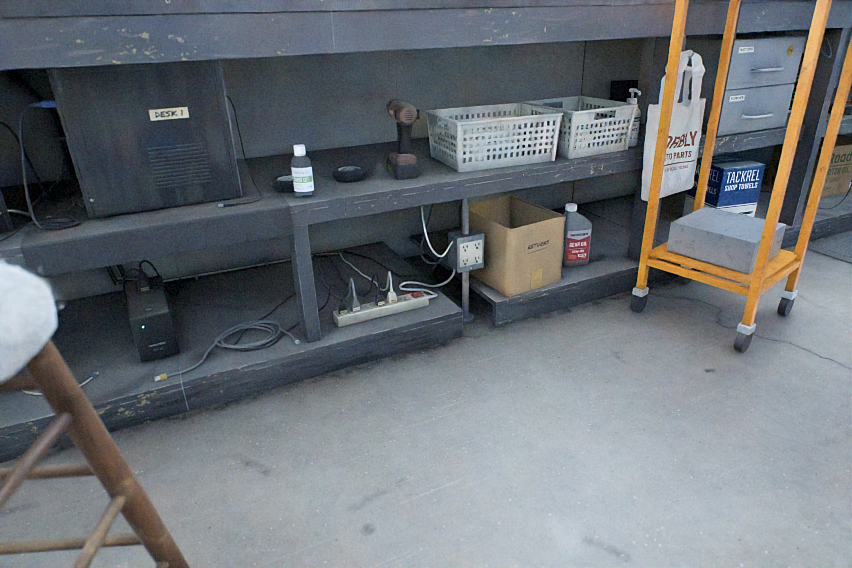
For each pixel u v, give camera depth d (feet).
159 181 4.628
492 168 5.743
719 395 4.992
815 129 7.327
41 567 3.567
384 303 5.782
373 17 4.402
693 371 5.330
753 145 7.132
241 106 6.336
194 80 4.476
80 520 3.898
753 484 4.053
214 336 5.501
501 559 3.544
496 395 5.065
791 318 6.191
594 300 6.676
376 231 7.639
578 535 3.693
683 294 6.768
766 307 6.430
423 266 7.696
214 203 4.866
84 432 2.433
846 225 8.450
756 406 4.843
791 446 4.394
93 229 4.295
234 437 4.635
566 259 6.742
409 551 3.612
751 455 4.316
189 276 6.690
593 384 5.181
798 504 3.882
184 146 4.611
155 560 2.918
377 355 5.607
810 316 6.221
